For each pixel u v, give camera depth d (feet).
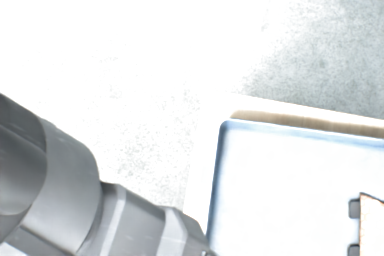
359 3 5.845
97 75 5.712
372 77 5.769
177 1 5.805
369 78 5.767
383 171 3.021
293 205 2.993
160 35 5.766
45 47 5.730
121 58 5.734
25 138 1.230
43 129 1.294
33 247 1.243
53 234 1.268
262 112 3.049
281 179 3.006
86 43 5.742
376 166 3.023
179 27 5.778
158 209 1.463
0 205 1.122
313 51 5.783
